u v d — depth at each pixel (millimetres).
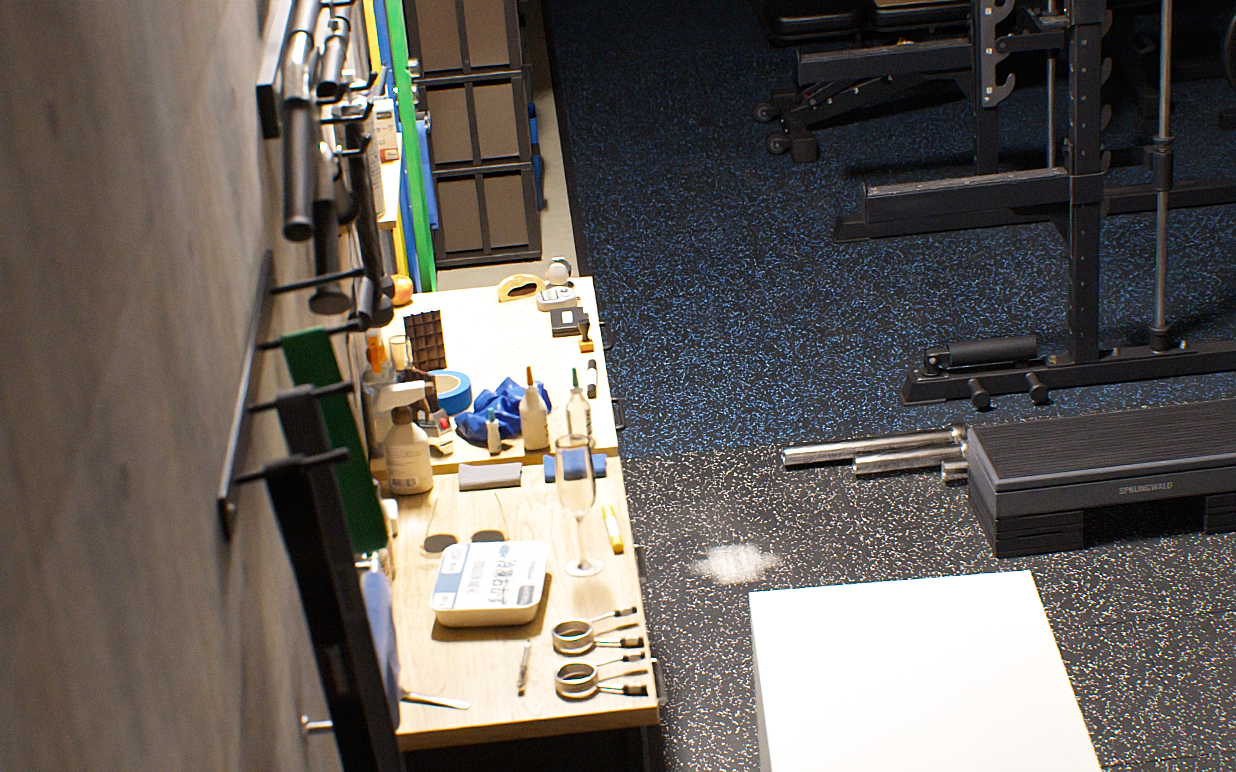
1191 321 6095
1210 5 8609
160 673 1736
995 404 5728
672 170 7498
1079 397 5727
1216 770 4243
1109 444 5049
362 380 3843
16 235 1407
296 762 2477
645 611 4934
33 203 1464
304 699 2605
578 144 7811
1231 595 4806
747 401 5854
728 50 8685
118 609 1602
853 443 5465
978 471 5103
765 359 6081
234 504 2164
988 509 5037
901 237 6805
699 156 7604
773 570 5053
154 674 1711
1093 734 4382
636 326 6348
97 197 1681
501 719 3056
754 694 4603
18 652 1304
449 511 3613
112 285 1704
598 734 3094
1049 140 6736
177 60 2141
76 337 1555
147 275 1860
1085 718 4433
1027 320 6183
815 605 3547
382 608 2810
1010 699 3266
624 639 3198
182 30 2192
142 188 1878
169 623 1796
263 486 2442
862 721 3244
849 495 5347
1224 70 6774
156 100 1995
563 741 3094
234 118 2515
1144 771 4259
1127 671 4573
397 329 4299
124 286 1753
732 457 5572
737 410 5810
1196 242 6596
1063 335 6076
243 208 2513
